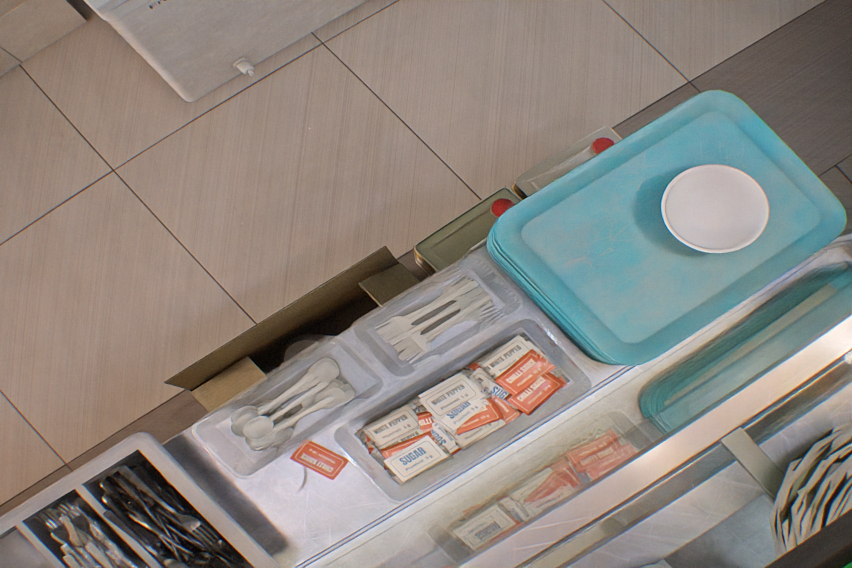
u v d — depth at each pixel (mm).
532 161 2516
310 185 2511
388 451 1538
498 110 2524
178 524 1490
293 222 2505
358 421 1628
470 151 2517
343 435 1627
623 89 2529
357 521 1617
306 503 1619
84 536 1503
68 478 1521
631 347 1444
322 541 1615
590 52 2535
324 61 2532
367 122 2522
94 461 1523
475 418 1540
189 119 2522
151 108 2524
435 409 1540
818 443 905
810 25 2543
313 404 1560
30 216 2505
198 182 2511
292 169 2514
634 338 1450
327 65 2532
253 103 2525
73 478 1522
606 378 1633
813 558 220
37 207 2506
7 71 2522
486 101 2526
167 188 2510
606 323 1452
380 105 2525
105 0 1692
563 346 1637
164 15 1903
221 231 2503
